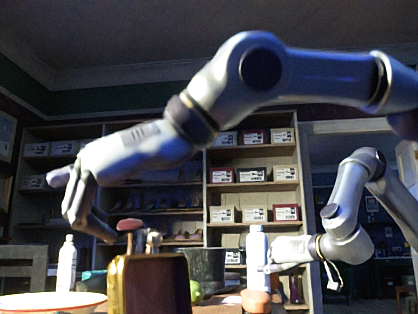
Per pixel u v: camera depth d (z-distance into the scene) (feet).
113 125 9.659
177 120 1.081
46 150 9.595
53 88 11.510
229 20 8.877
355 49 10.120
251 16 8.729
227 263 8.096
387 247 21.970
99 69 11.093
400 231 22.972
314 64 1.352
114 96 11.176
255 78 1.058
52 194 9.802
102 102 11.172
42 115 10.979
